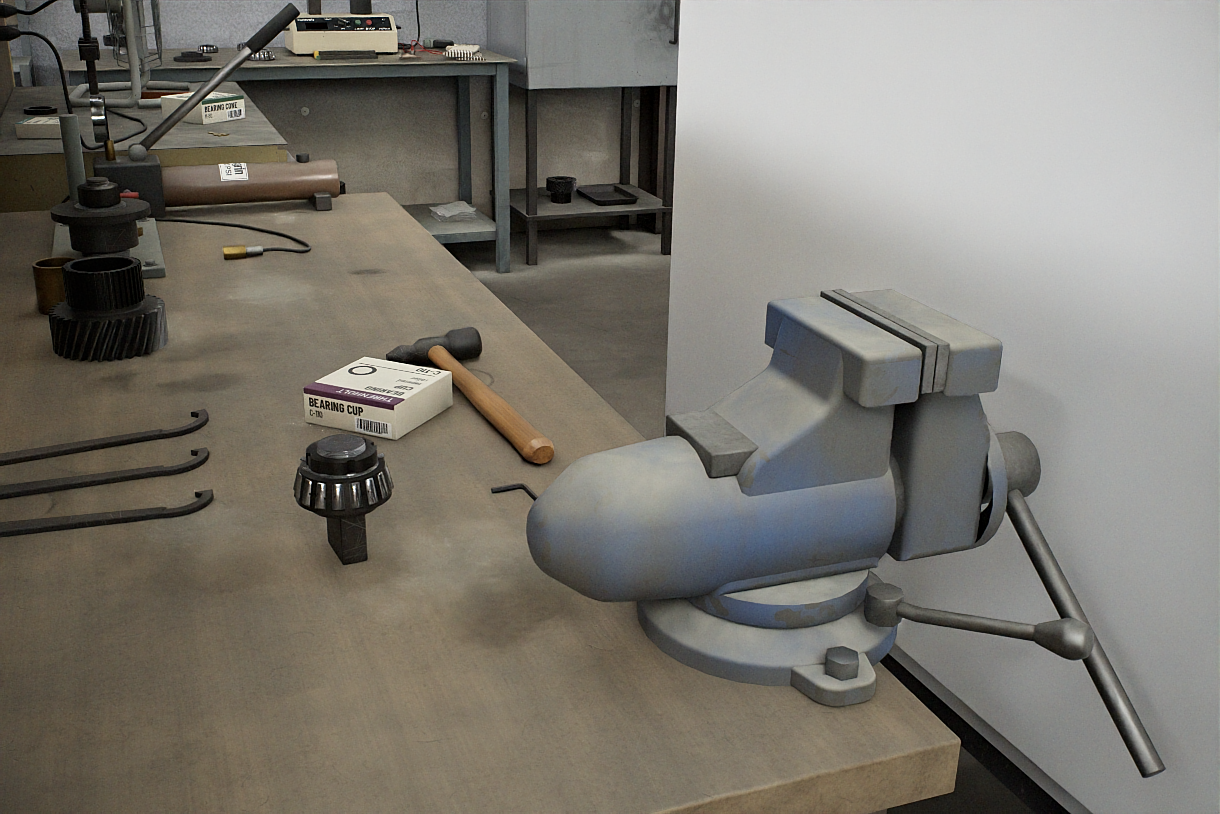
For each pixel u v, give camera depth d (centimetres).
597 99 603.0
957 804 217.9
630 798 78.4
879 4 122.5
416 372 138.9
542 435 126.9
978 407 93.9
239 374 149.2
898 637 132.9
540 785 79.4
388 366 140.6
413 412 133.2
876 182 126.6
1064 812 114.3
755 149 148.2
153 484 120.1
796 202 141.2
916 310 95.8
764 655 90.2
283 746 82.6
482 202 600.7
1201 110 89.2
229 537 110.2
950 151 115.3
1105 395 101.1
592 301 501.8
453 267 196.8
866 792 83.2
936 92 116.1
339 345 160.0
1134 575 100.6
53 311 154.4
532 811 77.1
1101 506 103.1
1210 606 93.9
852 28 127.1
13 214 225.4
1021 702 115.5
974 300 114.7
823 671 89.2
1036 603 111.9
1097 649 93.9
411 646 94.3
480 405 136.2
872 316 93.3
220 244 207.7
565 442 131.6
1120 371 99.3
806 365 92.2
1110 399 100.7
